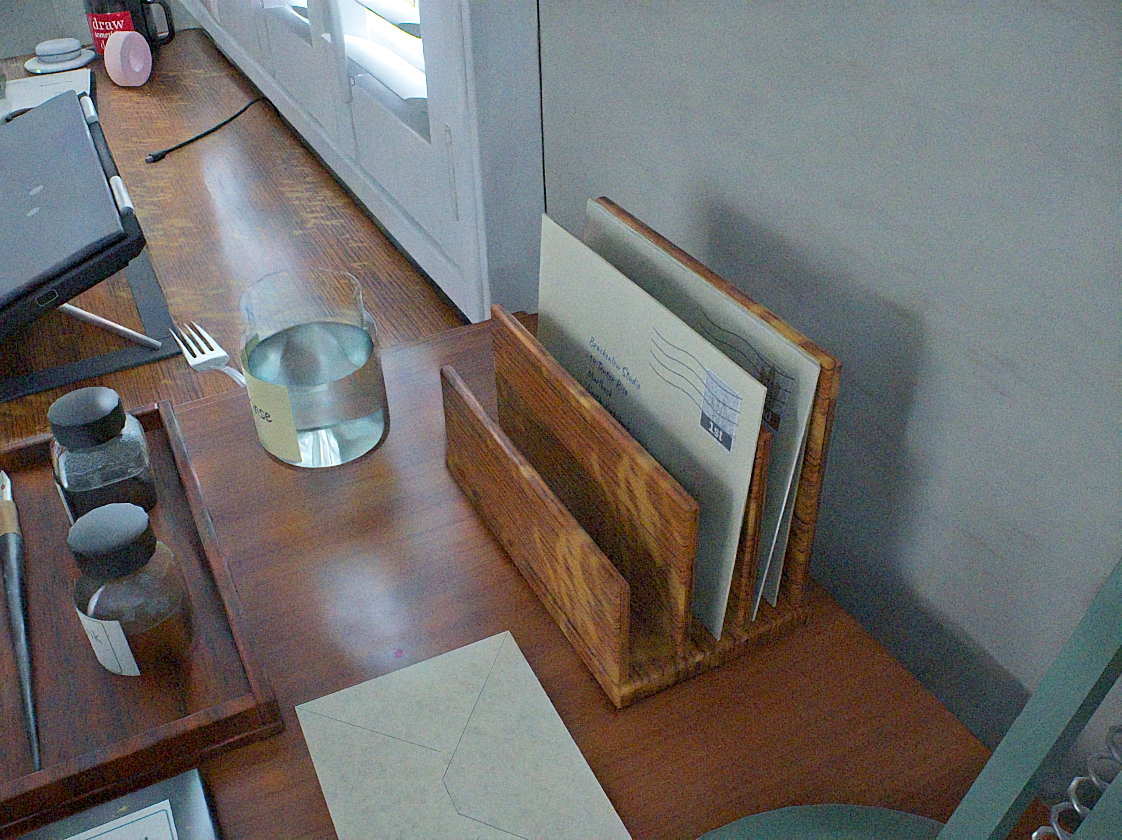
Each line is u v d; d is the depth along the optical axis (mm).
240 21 1254
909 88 365
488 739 366
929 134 363
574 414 406
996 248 351
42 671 389
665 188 539
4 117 1134
